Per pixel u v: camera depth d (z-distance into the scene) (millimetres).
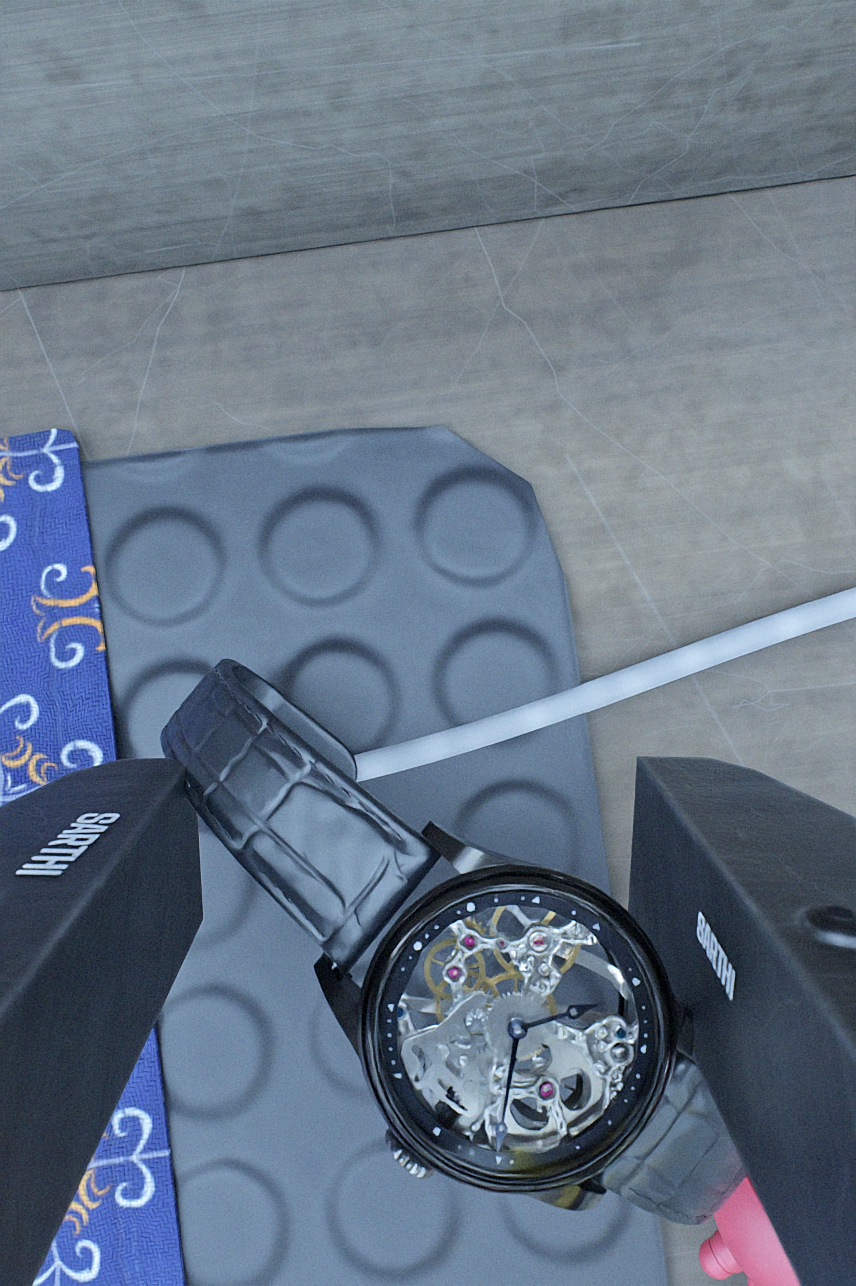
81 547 158
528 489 158
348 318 166
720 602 157
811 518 158
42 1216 71
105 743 153
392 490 159
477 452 159
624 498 160
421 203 157
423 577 157
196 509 160
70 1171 77
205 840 153
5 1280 65
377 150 142
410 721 154
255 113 130
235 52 119
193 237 159
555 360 164
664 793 108
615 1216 143
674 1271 144
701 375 162
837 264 164
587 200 162
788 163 158
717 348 163
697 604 157
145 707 156
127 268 166
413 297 166
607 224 167
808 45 130
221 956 150
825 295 163
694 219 166
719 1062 88
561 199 161
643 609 158
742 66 133
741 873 87
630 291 165
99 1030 84
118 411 166
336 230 162
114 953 88
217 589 158
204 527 159
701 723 155
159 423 165
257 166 142
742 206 166
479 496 158
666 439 161
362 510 159
